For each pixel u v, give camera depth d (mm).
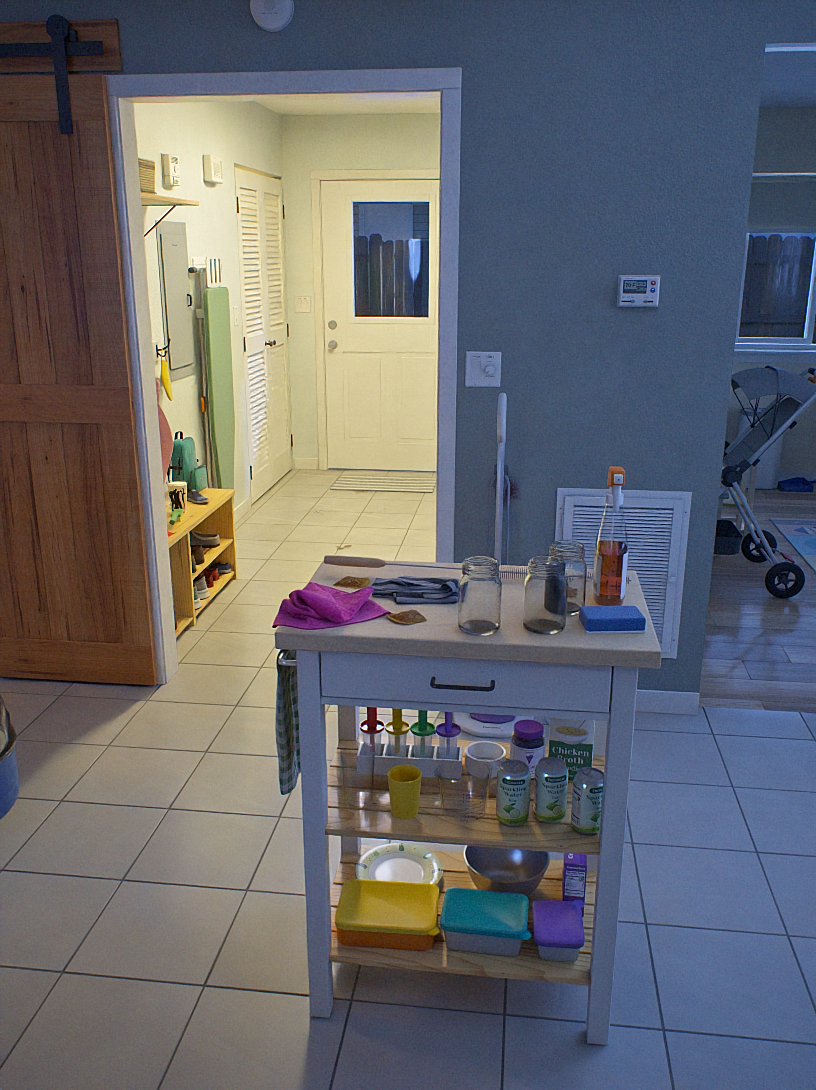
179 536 3902
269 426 6450
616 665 1689
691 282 2953
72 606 3519
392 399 6915
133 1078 1890
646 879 2491
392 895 2091
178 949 2239
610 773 1776
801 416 6590
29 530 3448
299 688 1804
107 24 2925
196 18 2903
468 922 1990
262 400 6282
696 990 2117
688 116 2816
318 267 6682
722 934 2290
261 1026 2017
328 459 7111
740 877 2498
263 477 6354
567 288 3004
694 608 3266
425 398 6885
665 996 2100
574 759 2052
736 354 6510
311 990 2016
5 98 2994
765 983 2137
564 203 2931
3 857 2577
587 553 3241
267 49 2905
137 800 2845
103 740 3192
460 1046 1967
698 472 3126
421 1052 1953
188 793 2882
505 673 1740
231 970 2174
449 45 2839
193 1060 1933
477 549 3300
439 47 2844
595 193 2911
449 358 3102
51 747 3147
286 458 6947
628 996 2100
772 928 2311
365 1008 2066
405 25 2838
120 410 3256
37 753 3109
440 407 3153
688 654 3318
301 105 5986
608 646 1691
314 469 7134
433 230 6523
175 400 4702
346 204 6543
